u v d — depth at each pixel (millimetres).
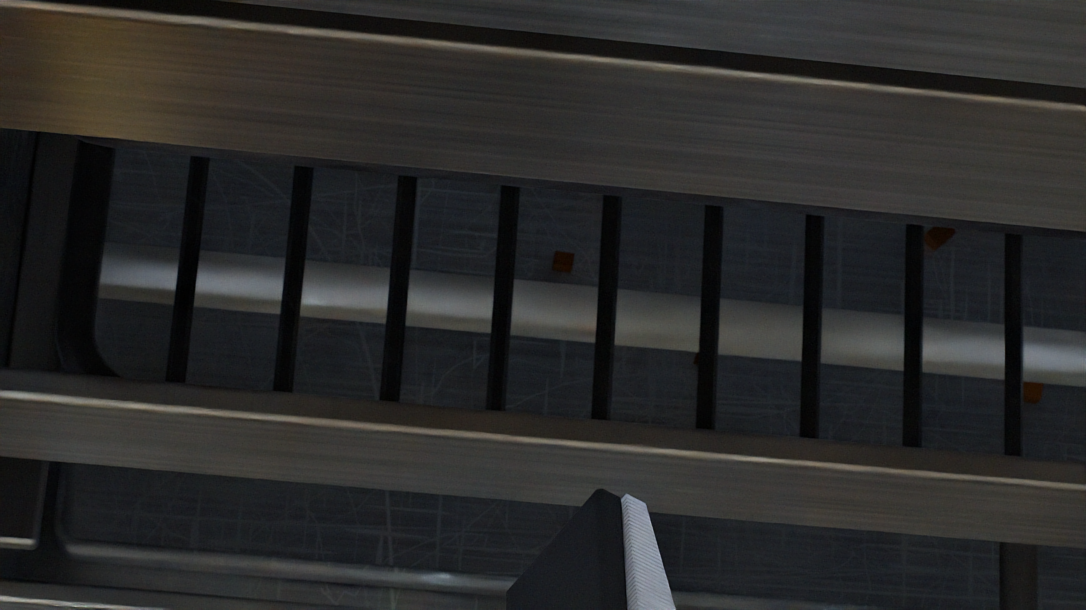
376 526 466
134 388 316
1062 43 201
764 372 483
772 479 327
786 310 452
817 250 424
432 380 476
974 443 483
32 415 320
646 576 173
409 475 334
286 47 219
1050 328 459
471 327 448
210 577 463
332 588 465
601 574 172
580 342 481
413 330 479
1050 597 475
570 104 227
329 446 325
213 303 445
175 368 406
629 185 243
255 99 230
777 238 492
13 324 414
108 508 462
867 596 471
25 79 228
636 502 180
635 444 320
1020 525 340
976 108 223
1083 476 325
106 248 442
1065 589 476
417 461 328
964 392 486
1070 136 227
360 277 445
